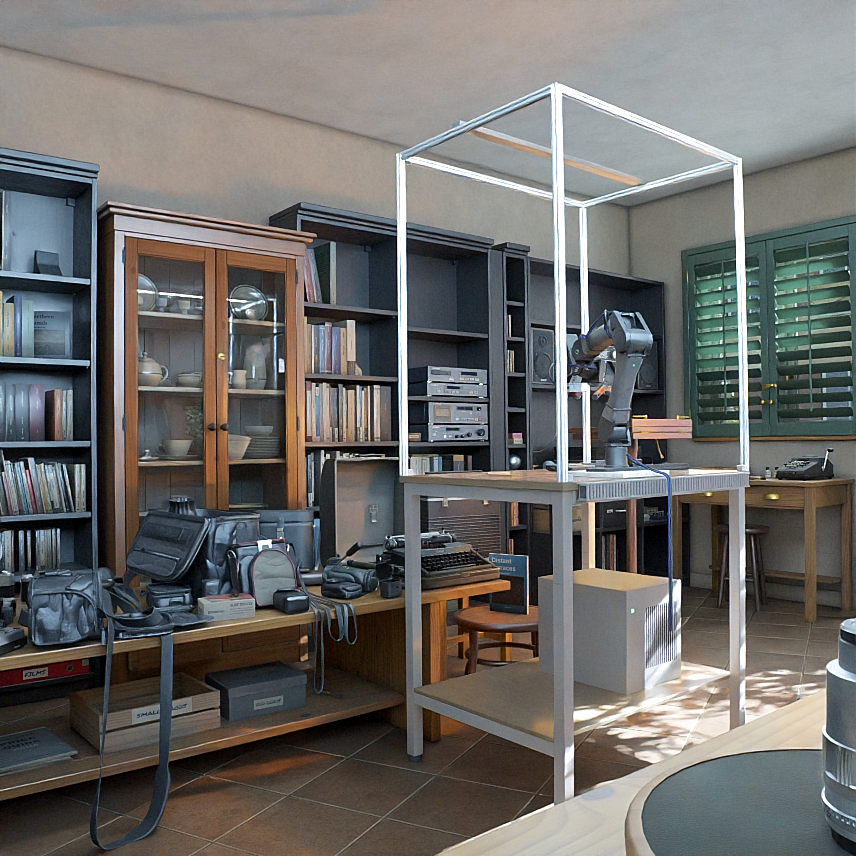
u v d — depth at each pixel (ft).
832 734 1.044
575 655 8.198
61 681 10.097
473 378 14.477
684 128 13.946
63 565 10.677
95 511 10.383
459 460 14.412
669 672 8.141
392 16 10.143
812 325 15.336
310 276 12.507
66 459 11.007
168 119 12.052
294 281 11.872
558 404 6.538
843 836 1.028
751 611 14.819
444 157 15.389
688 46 10.950
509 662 9.907
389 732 8.925
